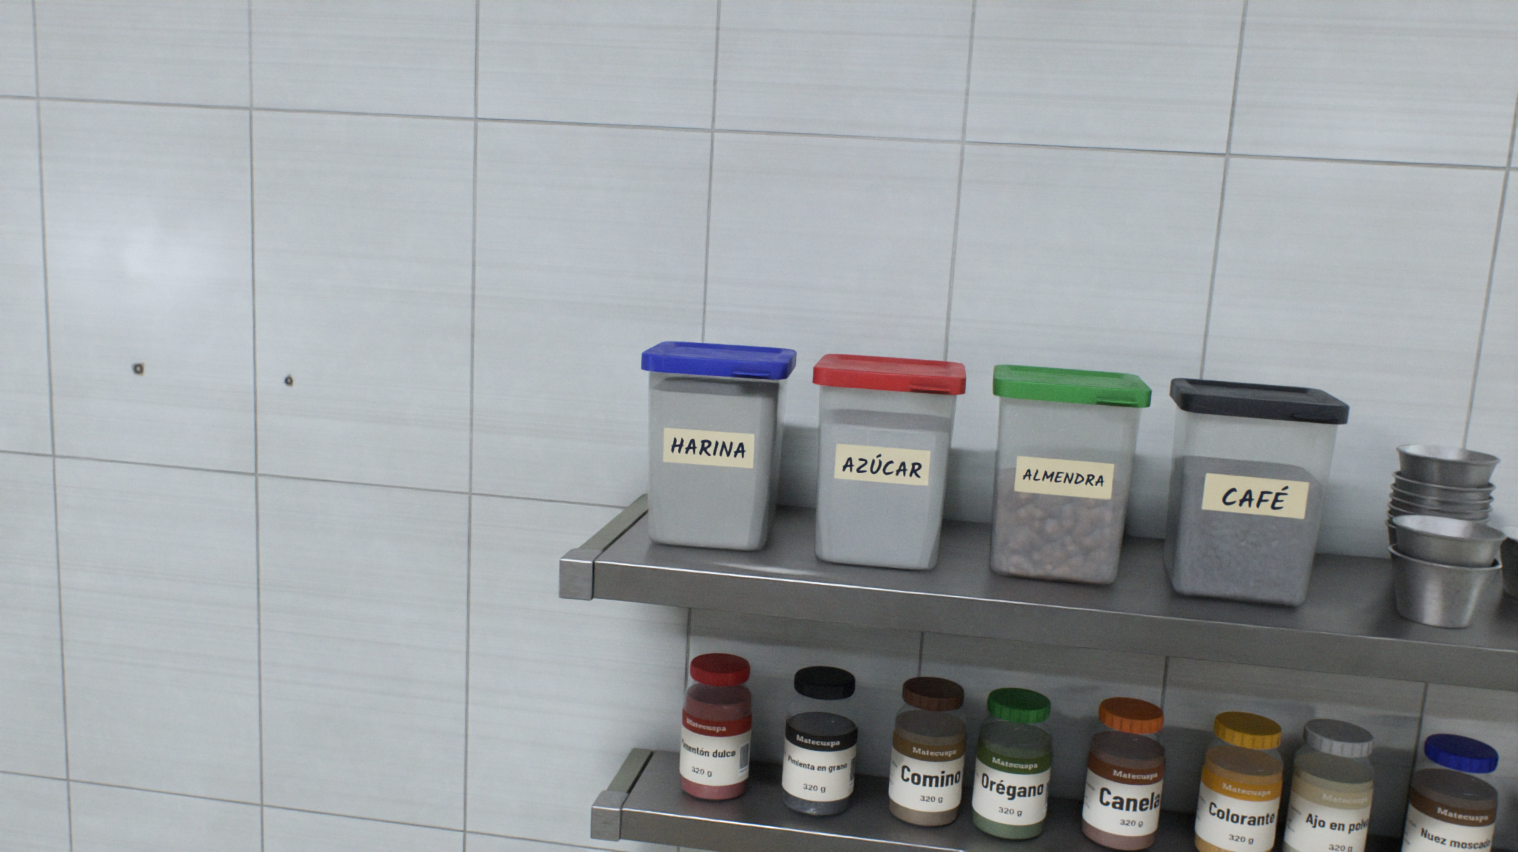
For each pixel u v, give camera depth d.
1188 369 1.274
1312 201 1.229
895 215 1.292
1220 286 1.256
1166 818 1.330
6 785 1.571
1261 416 1.044
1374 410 1.253
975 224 1.281
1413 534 1.045
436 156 1.354
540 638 1.430
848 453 1.108
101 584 1.503
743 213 1.315
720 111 1.301
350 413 1.419
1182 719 1.334
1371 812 1.321
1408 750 1.305
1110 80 1.239
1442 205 1.213
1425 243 1.221
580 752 1.446
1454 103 1.196
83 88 1.402
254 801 1.522
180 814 1.541
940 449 1.098
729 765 1.303
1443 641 1.013
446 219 1.364
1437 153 1.206
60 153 1.419
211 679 1.503
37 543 1.507
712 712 1.293
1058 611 1.051
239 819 1.529
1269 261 1.245
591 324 1.359
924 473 1.102
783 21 1.276
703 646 1.402
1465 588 1.032
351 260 1.388
